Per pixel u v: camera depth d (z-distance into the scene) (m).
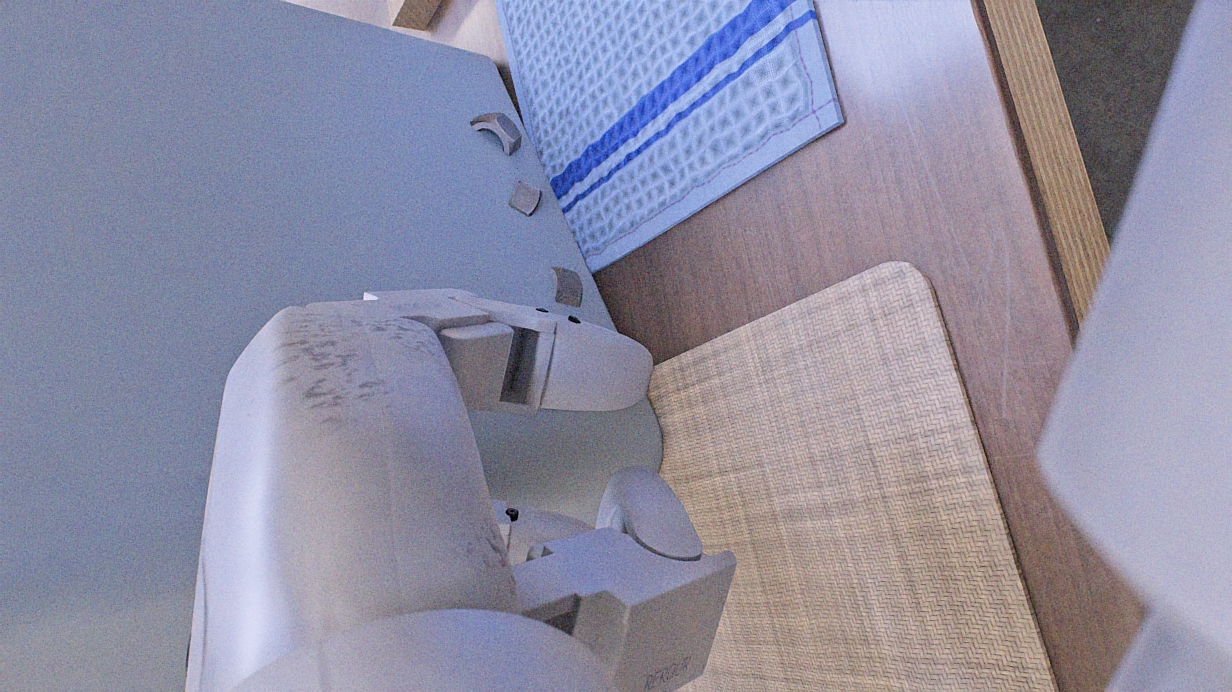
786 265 0.251
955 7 0.196
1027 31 0.205
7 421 0.186
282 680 0.070
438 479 0.104
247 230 0.256
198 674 0.090
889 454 0.222
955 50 0.197
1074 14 0.944
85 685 0.231
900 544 0.221
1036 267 0.185
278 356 0.115
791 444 0.253
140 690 0.261
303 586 0.086
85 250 0.222
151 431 0.202
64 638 0.192
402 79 0.351
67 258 0.218
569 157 0.352
